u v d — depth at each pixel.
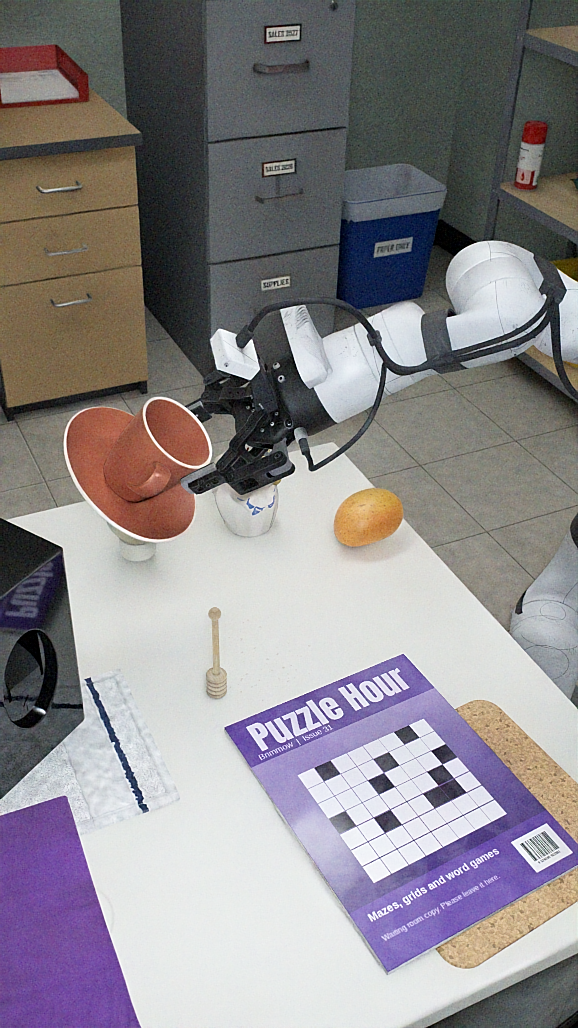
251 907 0.817
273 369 0.903
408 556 1.179
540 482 2.600
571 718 0.989
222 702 0.991
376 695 0.991
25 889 0.822
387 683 1.005
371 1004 0.758
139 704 0.985
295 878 0.840
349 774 0.914
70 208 2.470
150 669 1.023
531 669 1.040
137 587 1.121
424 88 3.434
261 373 0.868
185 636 1.062
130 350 2.766
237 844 0.864
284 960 0.783
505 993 1.300
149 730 0.955
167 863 0.847
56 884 0.826
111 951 0.781
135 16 2.762
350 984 0.769
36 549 0.834
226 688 0.995
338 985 0.768
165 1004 0.753
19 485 2.519
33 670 0.872
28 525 1.204
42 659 0.878
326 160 2.681
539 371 2.870
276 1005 0.755
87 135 2.390
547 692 1.015
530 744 0.956
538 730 0.975
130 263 2.621
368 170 3.353
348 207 3.107
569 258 3.033
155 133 2.842
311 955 0.787
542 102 3.127
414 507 2.497
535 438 2.767
